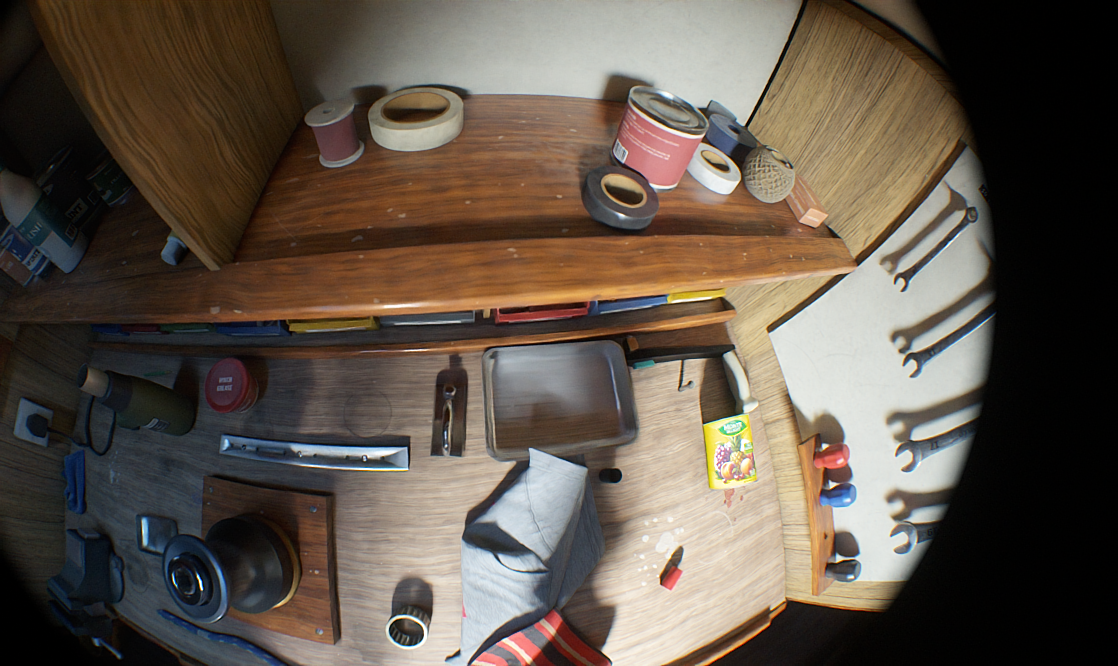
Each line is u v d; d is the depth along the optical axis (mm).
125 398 269
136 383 296
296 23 262
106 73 83
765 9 209
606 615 256
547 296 200
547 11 277
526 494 342
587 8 270
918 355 106
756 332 415
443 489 367
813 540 174
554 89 367
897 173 131
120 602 175
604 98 375
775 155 247
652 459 371
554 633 241
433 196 264
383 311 201
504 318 461
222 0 161
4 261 172
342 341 482
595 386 435
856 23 110
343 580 293
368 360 465
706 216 255
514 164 287
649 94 246
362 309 197
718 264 210
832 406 236
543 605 257
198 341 476
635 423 378
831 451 203
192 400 415
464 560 299
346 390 440
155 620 184
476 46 316
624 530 322
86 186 265
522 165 286
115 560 215
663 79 339
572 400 426
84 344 424
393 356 460
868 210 186
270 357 452
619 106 367
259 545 255
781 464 315
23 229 150
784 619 484
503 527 327
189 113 162
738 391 386
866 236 195
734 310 463
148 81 116
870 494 131
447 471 380
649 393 425
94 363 431
